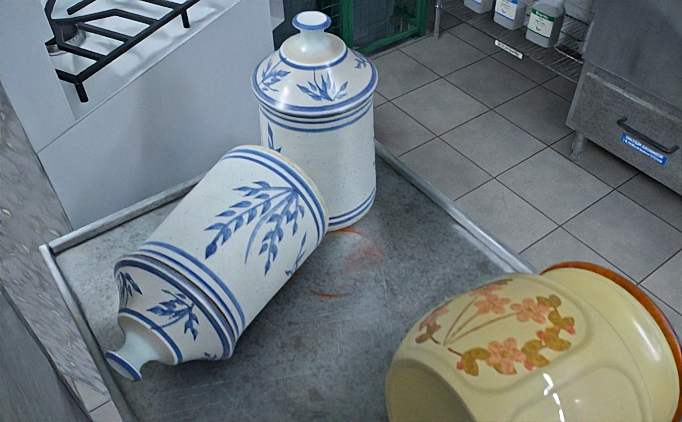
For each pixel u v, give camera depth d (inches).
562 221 78.98
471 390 16.96
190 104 44.60
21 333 25.47
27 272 46.81
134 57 40.20
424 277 29.55
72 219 37.31
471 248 30.89
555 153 88.89
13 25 29.56
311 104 26.36
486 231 30.88
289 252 25.77
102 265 30.16
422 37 113.29
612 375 17.54
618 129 76.25
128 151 40.04
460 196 82.41
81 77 35.58
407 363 19.13
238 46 47.95
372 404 24.83
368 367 26.04
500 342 17.64
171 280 22.12
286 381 25.58
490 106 97.39
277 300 28.59
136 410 24.67
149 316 22.41
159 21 40.33
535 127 93.39
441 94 99.86
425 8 109.47
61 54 40.40
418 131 92.76
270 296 25.80
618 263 73.87
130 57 40.20
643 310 19.93
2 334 20.63
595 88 76.42
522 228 78.10
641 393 17.81
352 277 29.57
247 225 24.43
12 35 29.68
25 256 44.67
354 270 29.88
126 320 22.85
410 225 32.06
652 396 19.31
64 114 34.17
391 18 118.64
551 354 17.33
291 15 95.18
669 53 65.58
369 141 29.78
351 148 28.66
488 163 87.33
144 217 32.55
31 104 31.95
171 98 42.38
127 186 41.05
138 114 39.79
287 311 28.14
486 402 16.68
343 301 28.54
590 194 82.62
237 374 25.82
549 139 91.26
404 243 31.15
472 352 17.63
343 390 25.27
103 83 37.98
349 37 102.12
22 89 31.16
